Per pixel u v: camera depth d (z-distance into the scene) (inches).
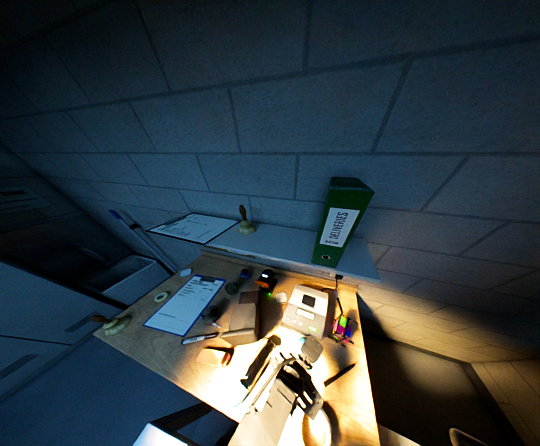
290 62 11.24
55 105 21.29
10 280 29.63
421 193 14.58
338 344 21.42
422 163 12.96
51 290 34.79
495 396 31.69
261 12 10.06
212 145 17.99
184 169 22.10
